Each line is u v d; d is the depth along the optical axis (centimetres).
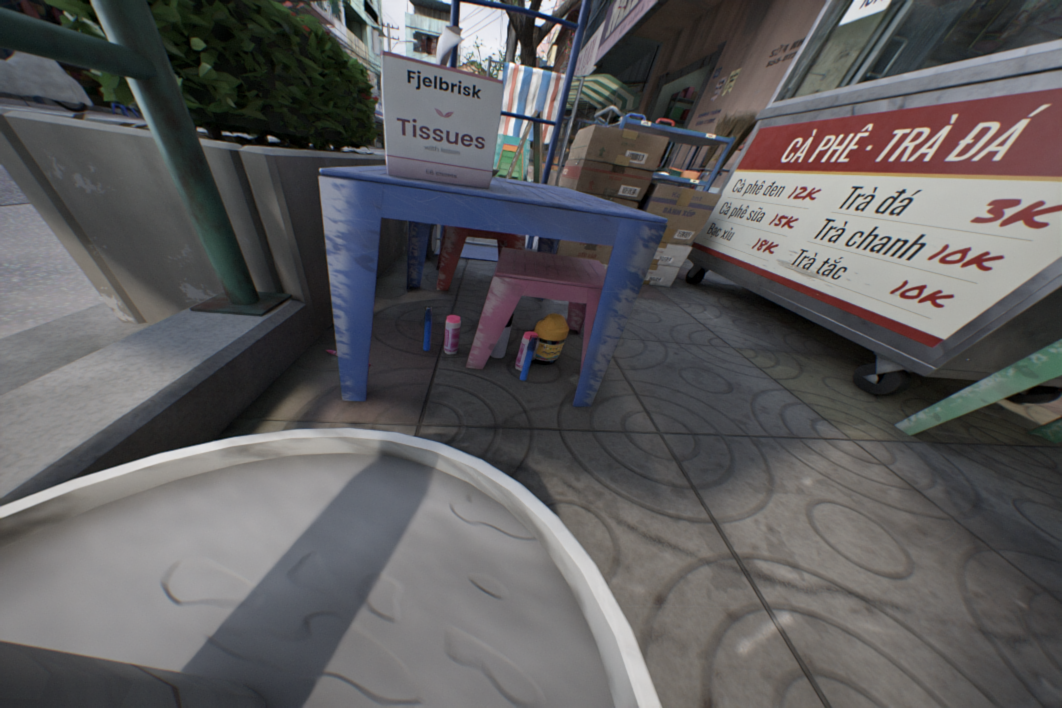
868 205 84.2
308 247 61.7
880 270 79.8
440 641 13.9
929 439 69.2
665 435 58.1
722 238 134.3
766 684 29.7
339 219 36.2
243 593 14.3
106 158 46.7
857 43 270.0
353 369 50.1
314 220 62.5
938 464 62.1
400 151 35.0
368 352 48.3
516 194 39.2
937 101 73.7
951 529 48.7
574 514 42.0
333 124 78.5
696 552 39.8
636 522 42.2
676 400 68.5
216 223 47.3
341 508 18.3
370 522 17.8
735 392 74.9
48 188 49.0
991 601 39.7
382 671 12.8
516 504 19.0
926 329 70.3
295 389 54.9
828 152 96.2
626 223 40.0
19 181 47.9
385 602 14.7
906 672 32.1
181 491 17.9
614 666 13.4
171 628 13.0
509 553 17.5
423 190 35.3
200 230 47.4
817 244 95.7
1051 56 58.5
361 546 16.7
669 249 137.3
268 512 17.5
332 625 13.8
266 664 12.5
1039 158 58.7
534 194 44.0
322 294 69.9
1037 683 32.9
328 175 33.7
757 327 117.4
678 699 28.0
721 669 30.2
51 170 47.2
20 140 45.2
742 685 29.4
